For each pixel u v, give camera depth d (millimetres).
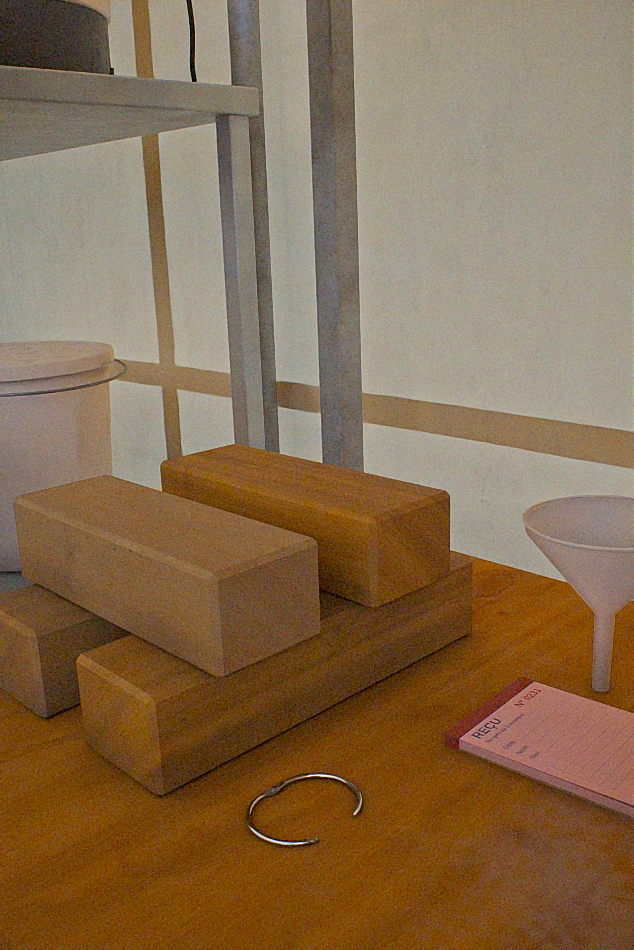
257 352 1160
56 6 970
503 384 1053
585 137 915
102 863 503
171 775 560
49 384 1118
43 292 1784
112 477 763
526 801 544
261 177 1206
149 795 564
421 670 710
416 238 1100
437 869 489
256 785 571
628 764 560
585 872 482
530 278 997
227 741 589
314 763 592
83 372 1153
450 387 1110
